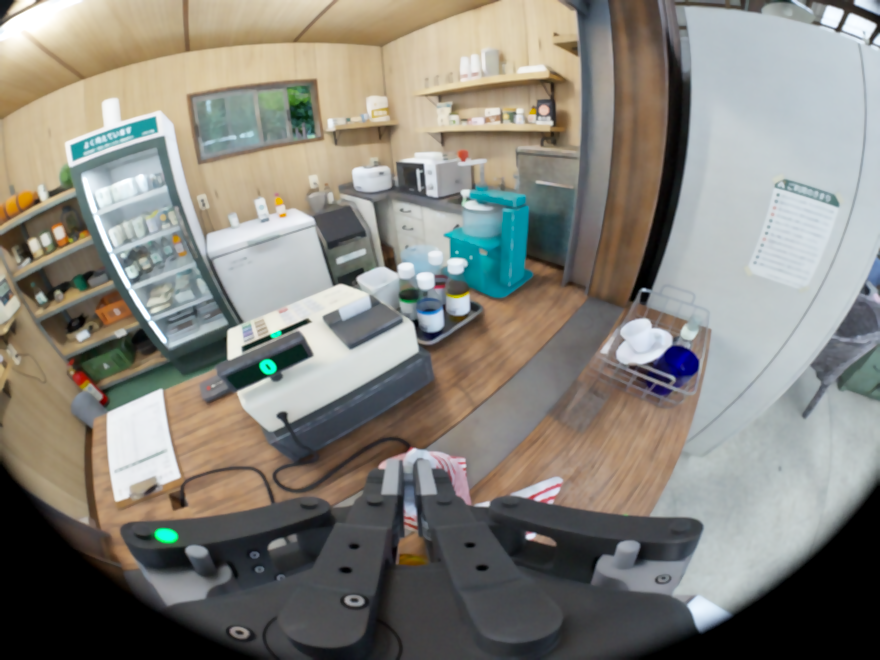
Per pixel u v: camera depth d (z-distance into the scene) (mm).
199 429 361
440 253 701
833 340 503
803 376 818
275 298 1789
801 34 174
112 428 263
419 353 503
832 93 187
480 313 753
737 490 461
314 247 1906
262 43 1556
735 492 457
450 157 1924
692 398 391
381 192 2225
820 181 301
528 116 1523
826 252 321
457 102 1930
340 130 2161
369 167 2236
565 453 355
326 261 2122
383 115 2416
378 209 2396
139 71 983
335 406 384
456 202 1923
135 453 239
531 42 1347
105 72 778
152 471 222
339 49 1983
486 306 781
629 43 440
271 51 1620
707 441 666
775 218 428
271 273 1726
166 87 1193
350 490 307
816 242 343
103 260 858
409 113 2336
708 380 660
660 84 441
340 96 2179
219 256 1462
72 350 760
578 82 1288
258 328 485
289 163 2095
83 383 732
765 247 467
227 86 1518
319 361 382
